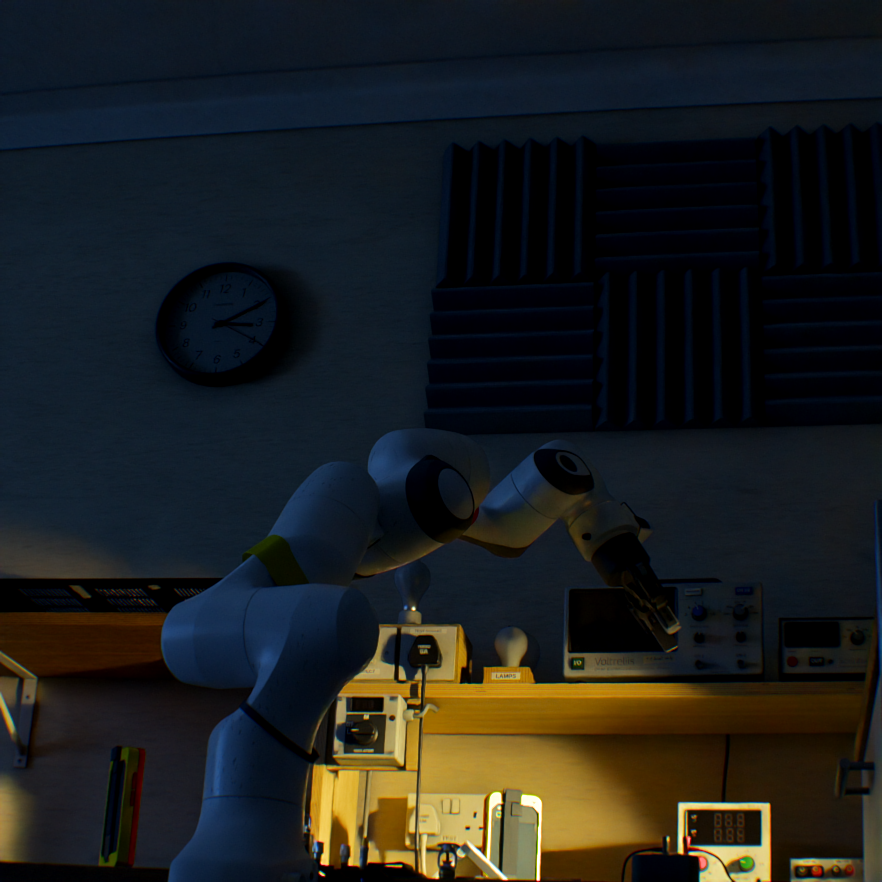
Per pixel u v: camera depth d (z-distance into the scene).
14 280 3.486
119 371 3.353
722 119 3.334
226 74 3.483
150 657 2.951
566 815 2.850
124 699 3.076
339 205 3.413
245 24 3.326
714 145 3.271
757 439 3.056
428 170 3.408
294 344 3.305
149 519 3.212
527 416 3.116
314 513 2.044
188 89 3.523
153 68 3.474
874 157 3.202
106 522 3.226
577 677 2.688
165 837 2.959
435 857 2.861
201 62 3.449
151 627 2.787
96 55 3.440
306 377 3.271
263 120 3.521
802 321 3.118
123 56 3.440
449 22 3.290
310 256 3.378
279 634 1.880
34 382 3.379
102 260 3.465
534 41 3.331
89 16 3.321
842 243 3.166
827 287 3.120
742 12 3.207
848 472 3.000
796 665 2.620
